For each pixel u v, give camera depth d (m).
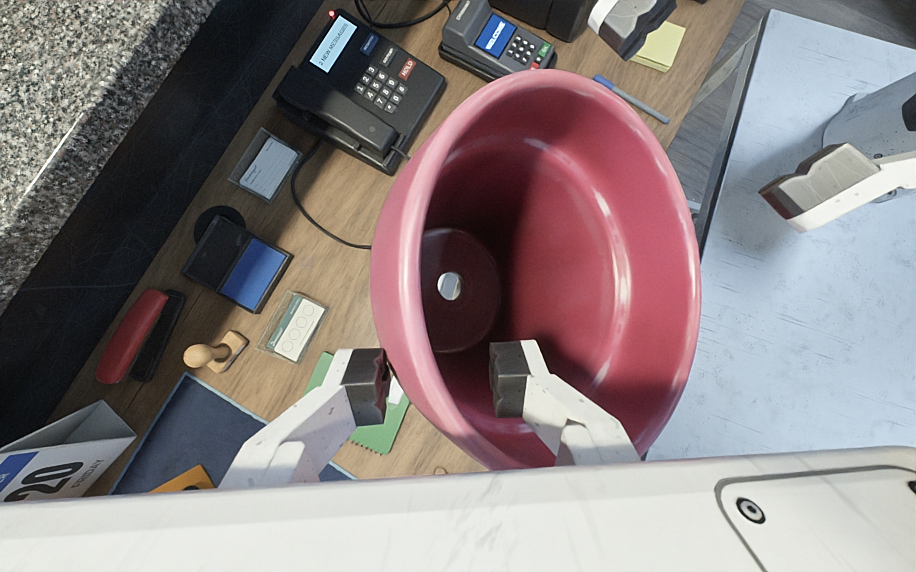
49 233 0.244
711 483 0.053
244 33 0.467
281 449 0.067
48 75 0.231
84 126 0.231
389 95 0.498
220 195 0.524
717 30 0.542
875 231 0.503
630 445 0.067
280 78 0.544
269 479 0.062
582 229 0.172
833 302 0.492
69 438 0.486
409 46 0.547
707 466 0.056
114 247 0.454
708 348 0.488
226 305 0.505
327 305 0.503
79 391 0.494
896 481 0.052
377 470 0.476
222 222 0.514
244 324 0.501
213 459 0.480
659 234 0.148
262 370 0.494
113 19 0.235
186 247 0.516
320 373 0.481
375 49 0.499
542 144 0.142
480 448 0.081
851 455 0.057
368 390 0.087
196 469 0.466
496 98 0.090
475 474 0.056
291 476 0.062
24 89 0.231
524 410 0.093
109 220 0.432
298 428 0.073
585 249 0.176
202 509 0.051
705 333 0.490
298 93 0.448
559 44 0.543
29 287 0.391
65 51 0.233
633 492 0.052
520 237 0.202
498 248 0.218
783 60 0.535
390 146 0.484
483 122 0.110
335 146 0.518
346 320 0.500
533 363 0.091
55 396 0.483
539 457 0.107
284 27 0.518
